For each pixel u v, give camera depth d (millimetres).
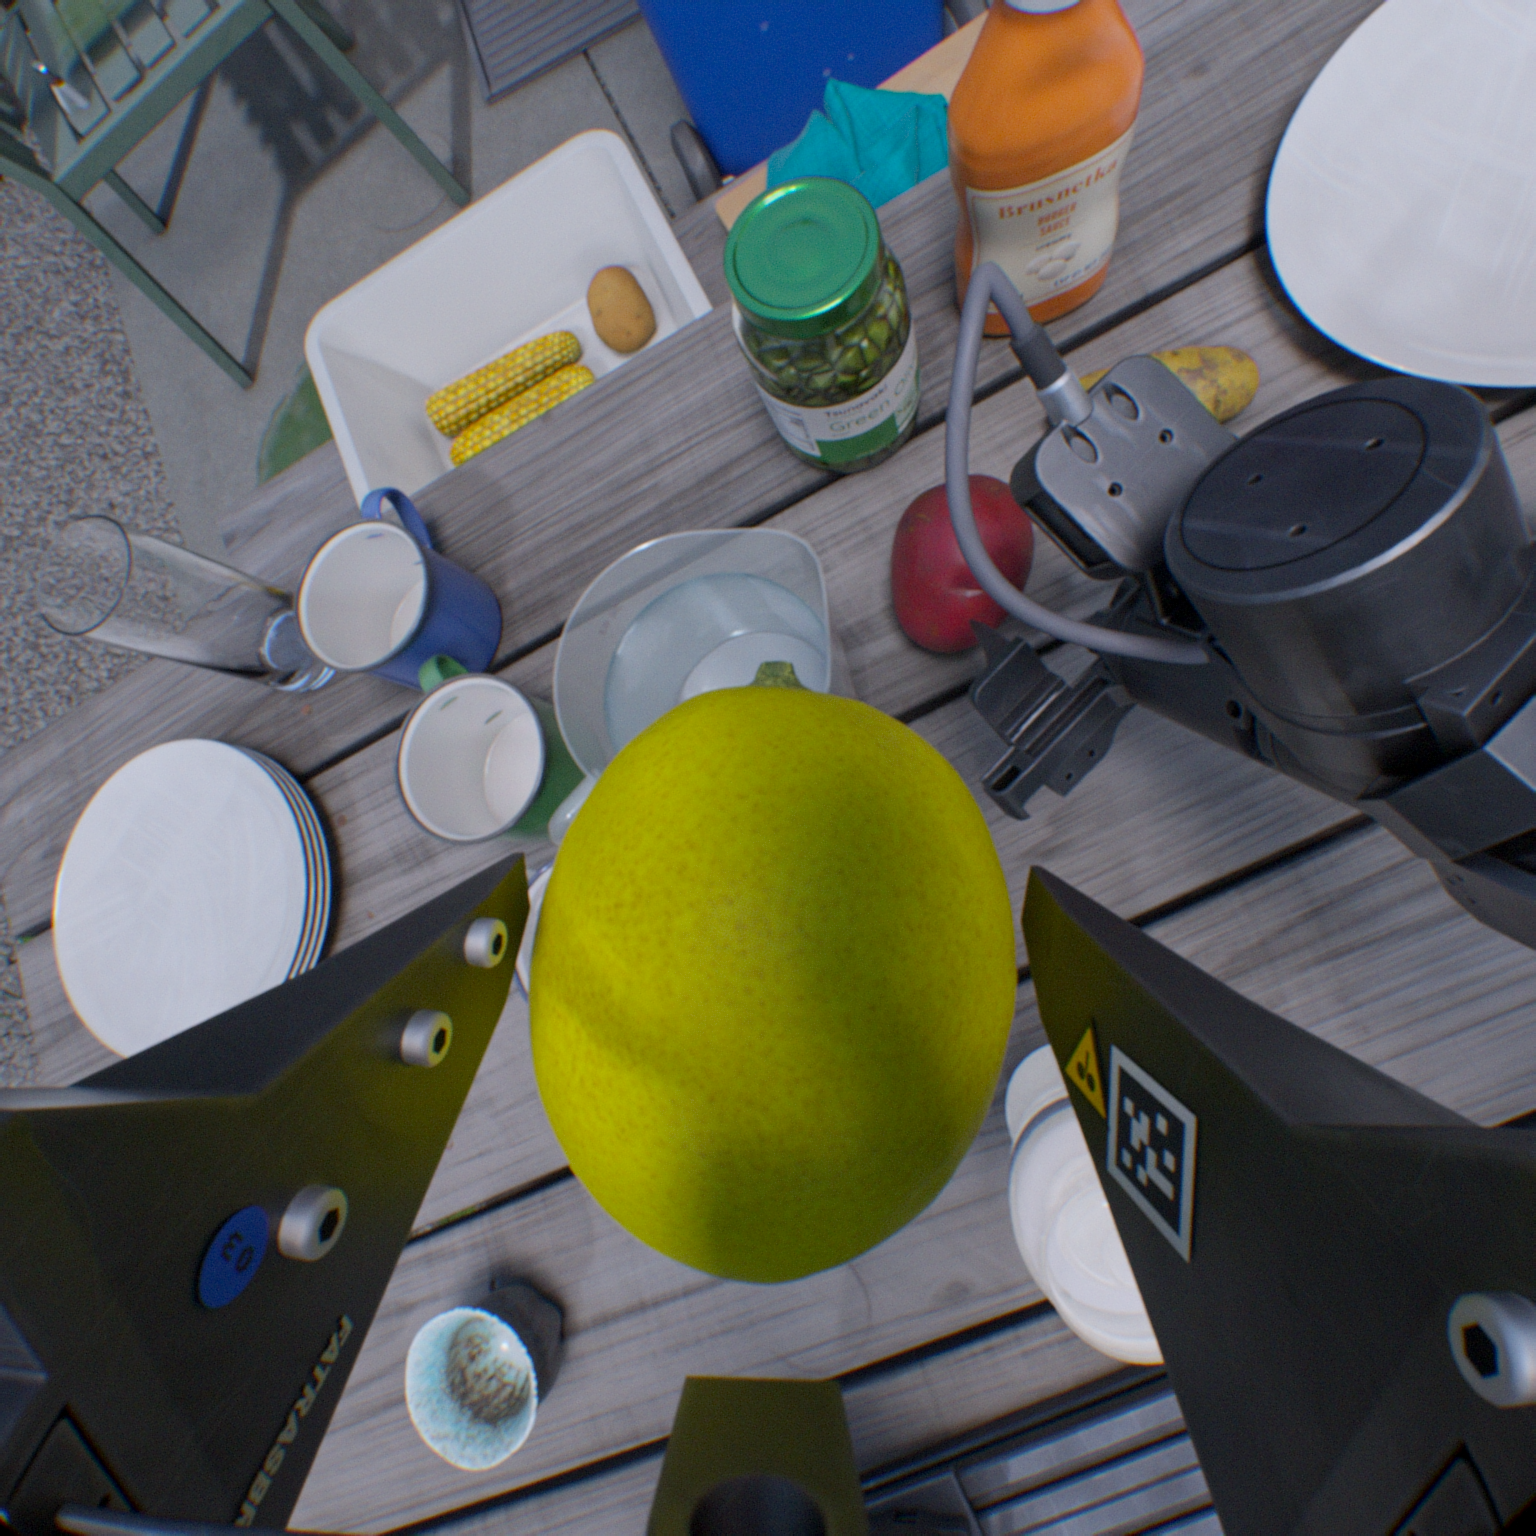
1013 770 305
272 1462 75
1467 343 396
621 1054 105
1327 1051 78
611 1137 107
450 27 1622
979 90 332
